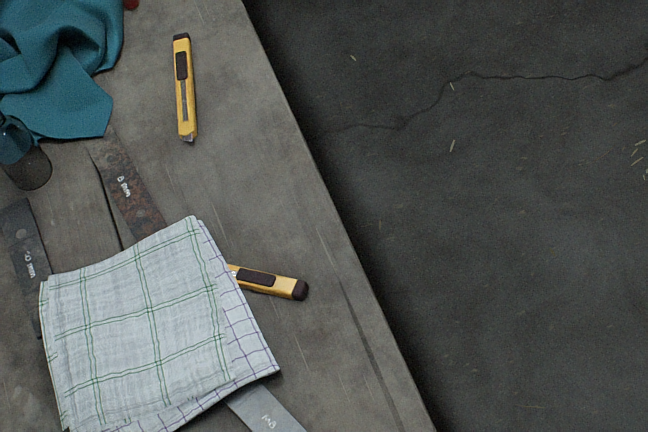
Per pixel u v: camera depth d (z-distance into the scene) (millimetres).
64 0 1230
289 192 1094
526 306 2003
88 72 1215
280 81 2377
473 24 2347
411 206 2157
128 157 1151
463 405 1936
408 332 2026
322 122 2301
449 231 2112
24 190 1164
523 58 2277
